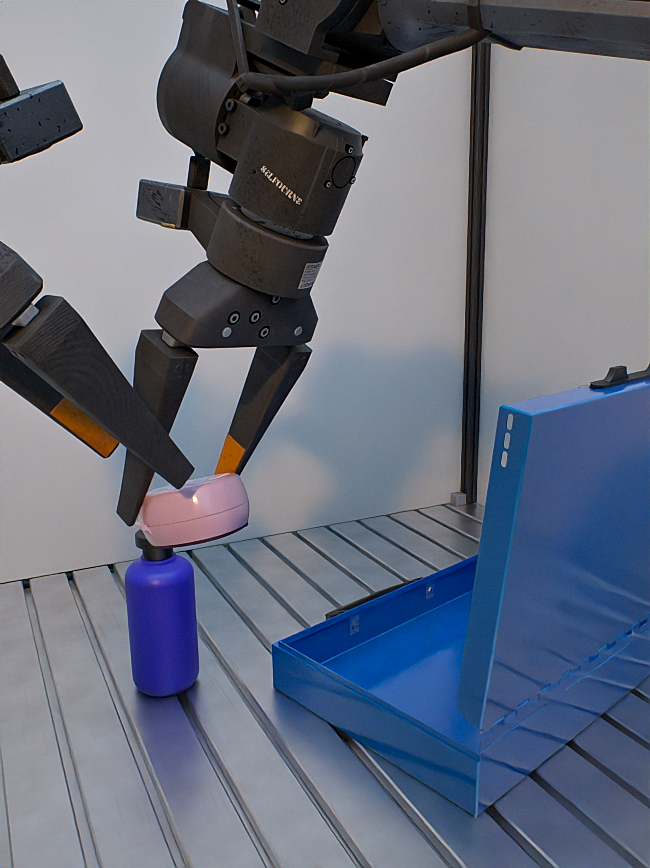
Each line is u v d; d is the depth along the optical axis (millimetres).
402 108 1046
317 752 598
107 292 918
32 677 713
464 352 1170
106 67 869
